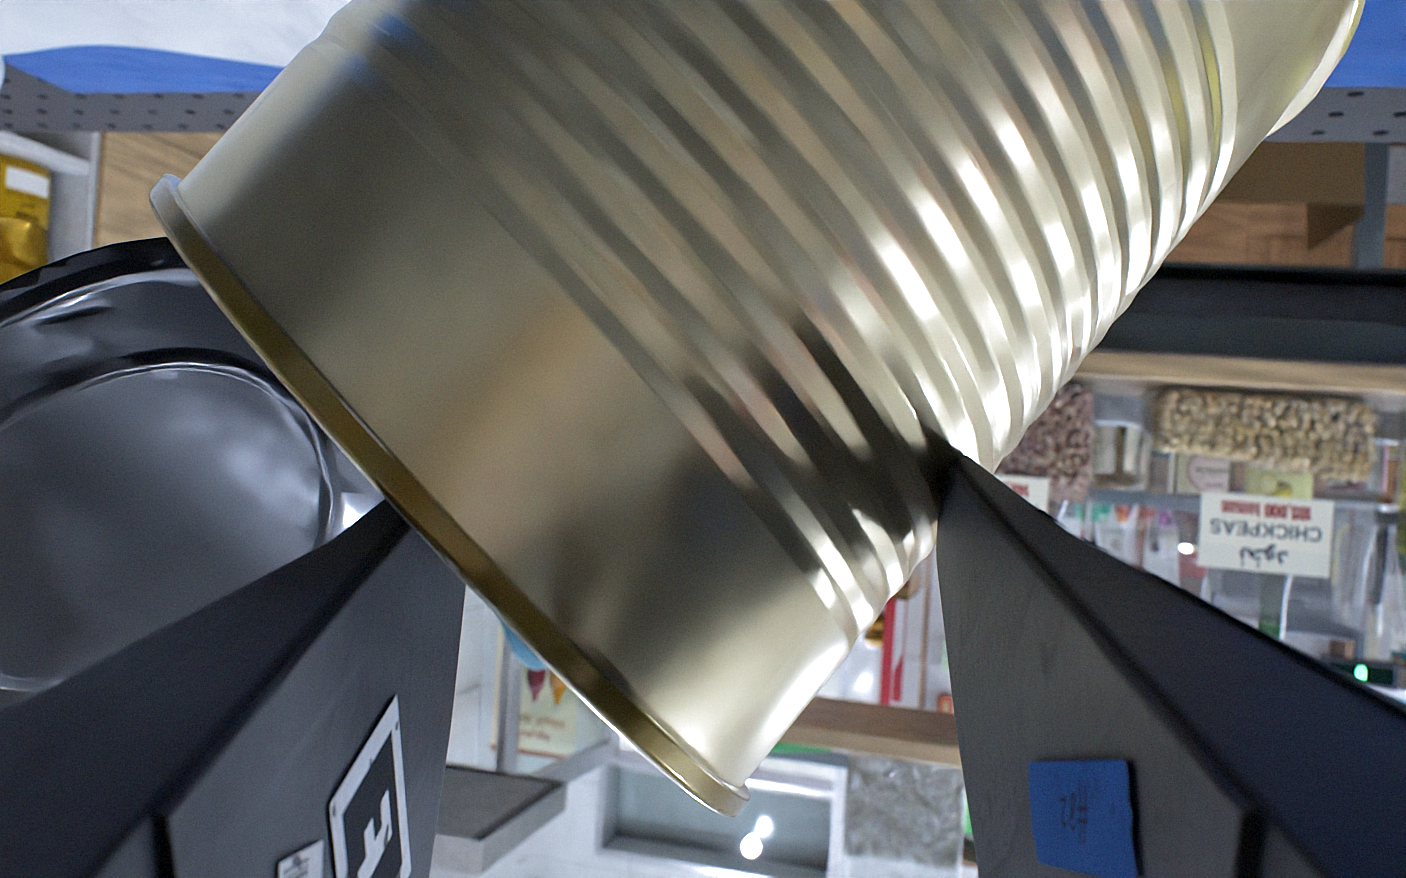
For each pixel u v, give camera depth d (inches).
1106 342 50.97
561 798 157.91
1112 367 41.15
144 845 2.59
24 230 82.29
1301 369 39.58
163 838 2.63
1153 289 53.95
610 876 203.24
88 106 24.94
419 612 4.50
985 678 4.51
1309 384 39.51
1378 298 51.53
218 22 18.85
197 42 19.95
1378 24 15.46
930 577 182.46
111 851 2.47
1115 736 3.28
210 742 2.90
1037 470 42.30
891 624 118.74
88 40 20.07
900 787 45.01
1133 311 54.16
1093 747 3.44
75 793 2.66
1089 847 3.45
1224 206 110.22
